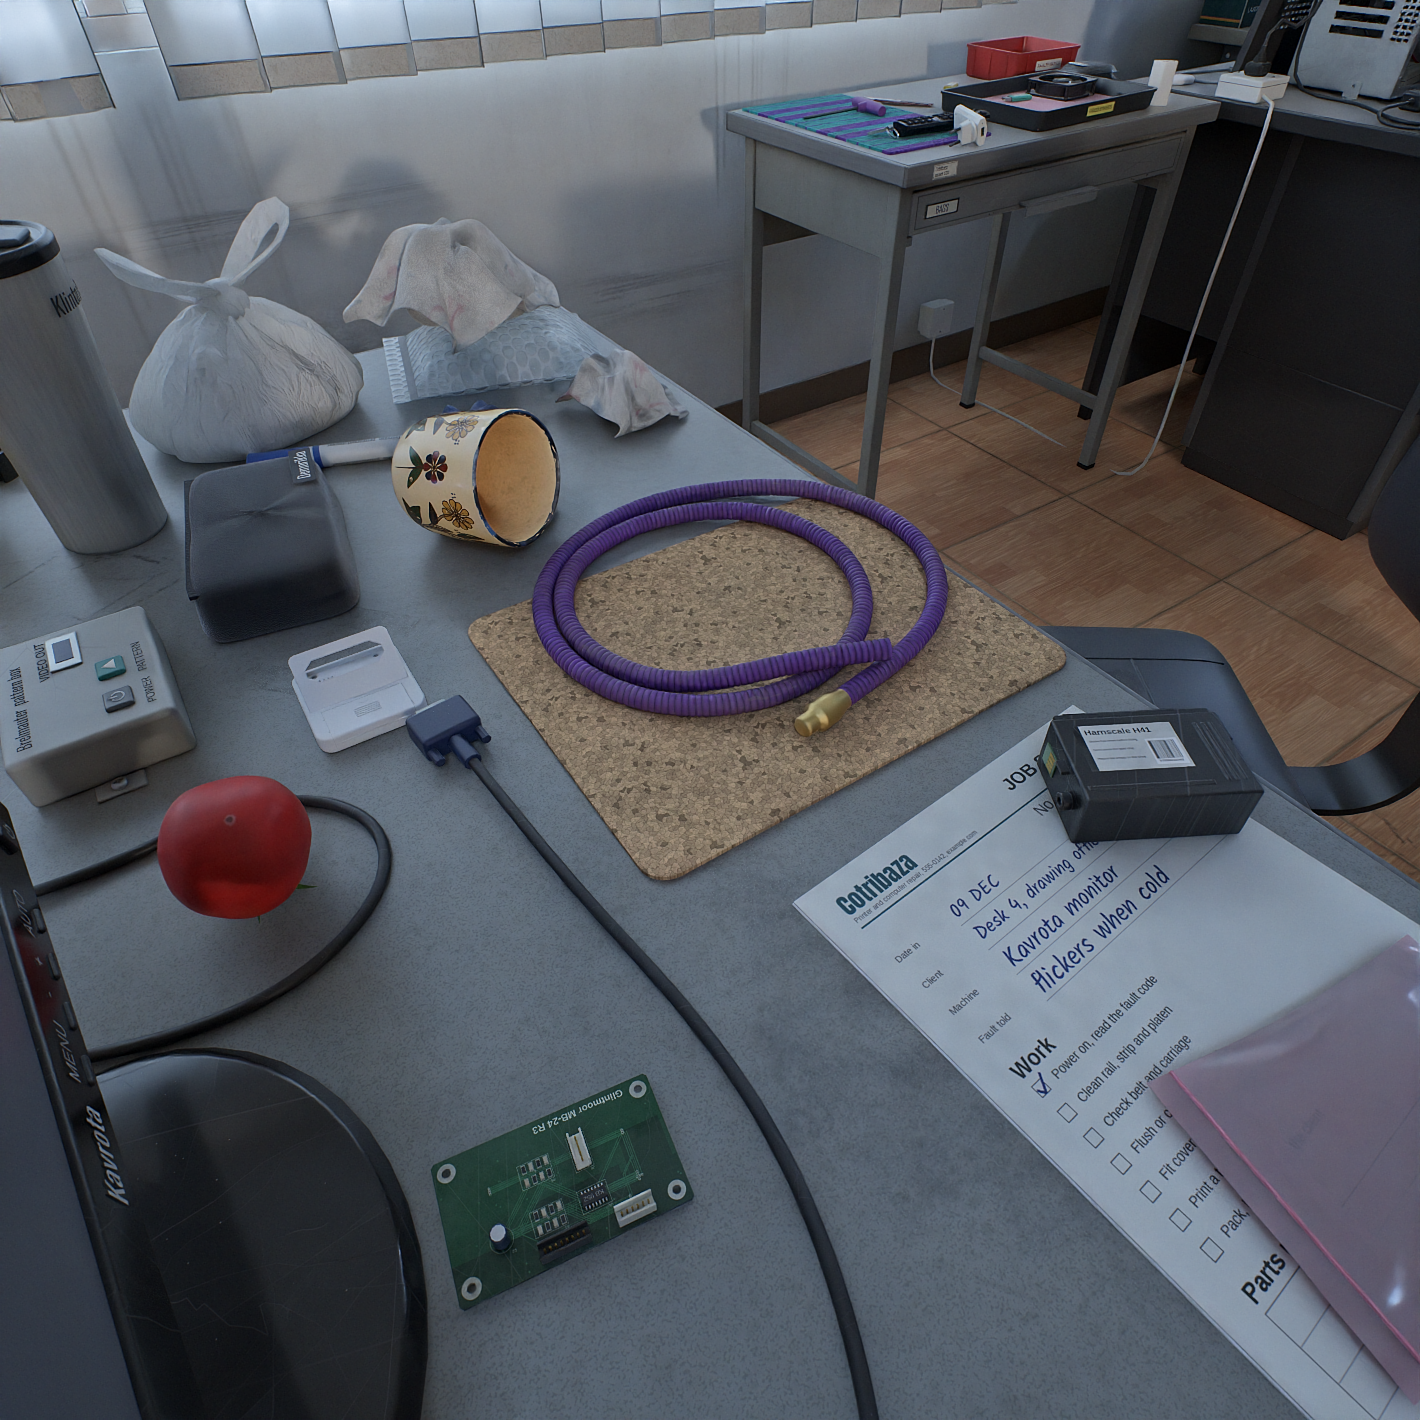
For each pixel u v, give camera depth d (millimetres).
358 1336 289
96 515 616
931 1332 299
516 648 551
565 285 1862
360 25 1378
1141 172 1692
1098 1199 325
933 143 1448
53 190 1344
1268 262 1837
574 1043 372
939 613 554
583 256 1848
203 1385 277
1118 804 421
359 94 1484
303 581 555
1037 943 401
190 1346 284
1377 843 1366
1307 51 1695
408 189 1603
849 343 2379
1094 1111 348
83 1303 195
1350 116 1566
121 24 1298
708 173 1895
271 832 385
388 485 701
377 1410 276
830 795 467
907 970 392
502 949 405
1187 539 1962
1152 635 1041
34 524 666
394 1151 342
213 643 563
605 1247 318
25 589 607
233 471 641
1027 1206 326
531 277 813
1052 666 533
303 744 499
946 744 493
